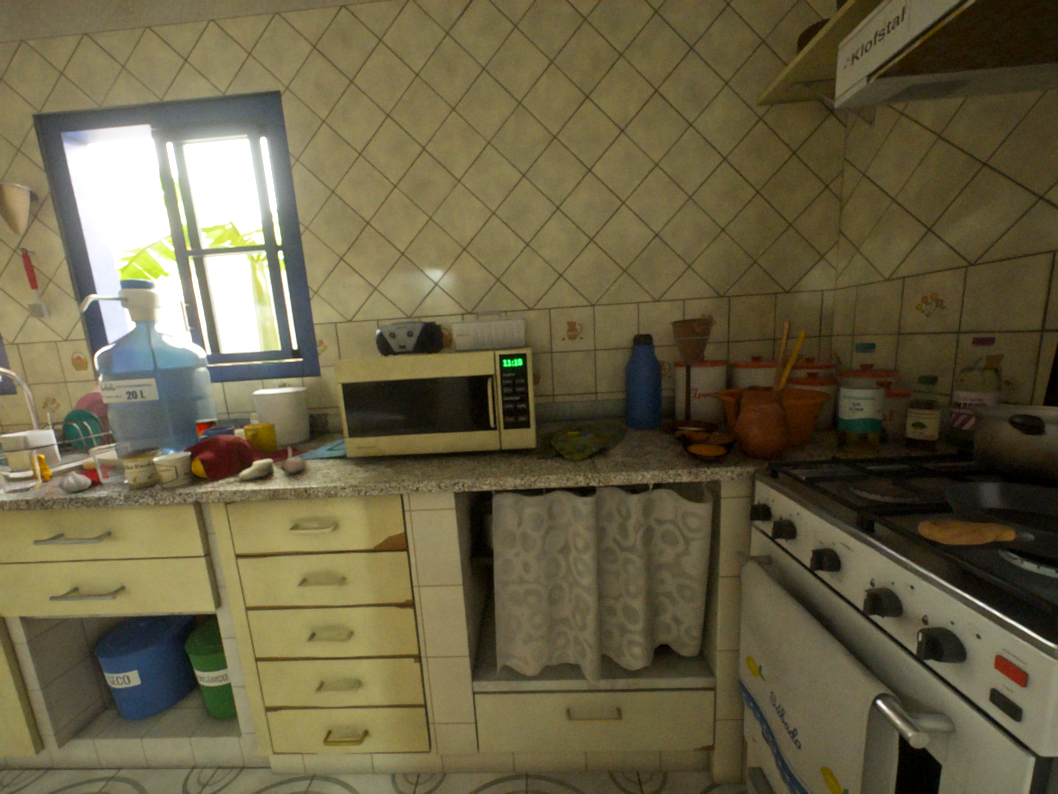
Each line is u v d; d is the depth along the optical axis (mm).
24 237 1441
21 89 1356
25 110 1367
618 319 1401
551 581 964
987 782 408
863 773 529
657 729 987
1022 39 604
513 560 973
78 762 1148
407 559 938
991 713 406
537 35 1264
